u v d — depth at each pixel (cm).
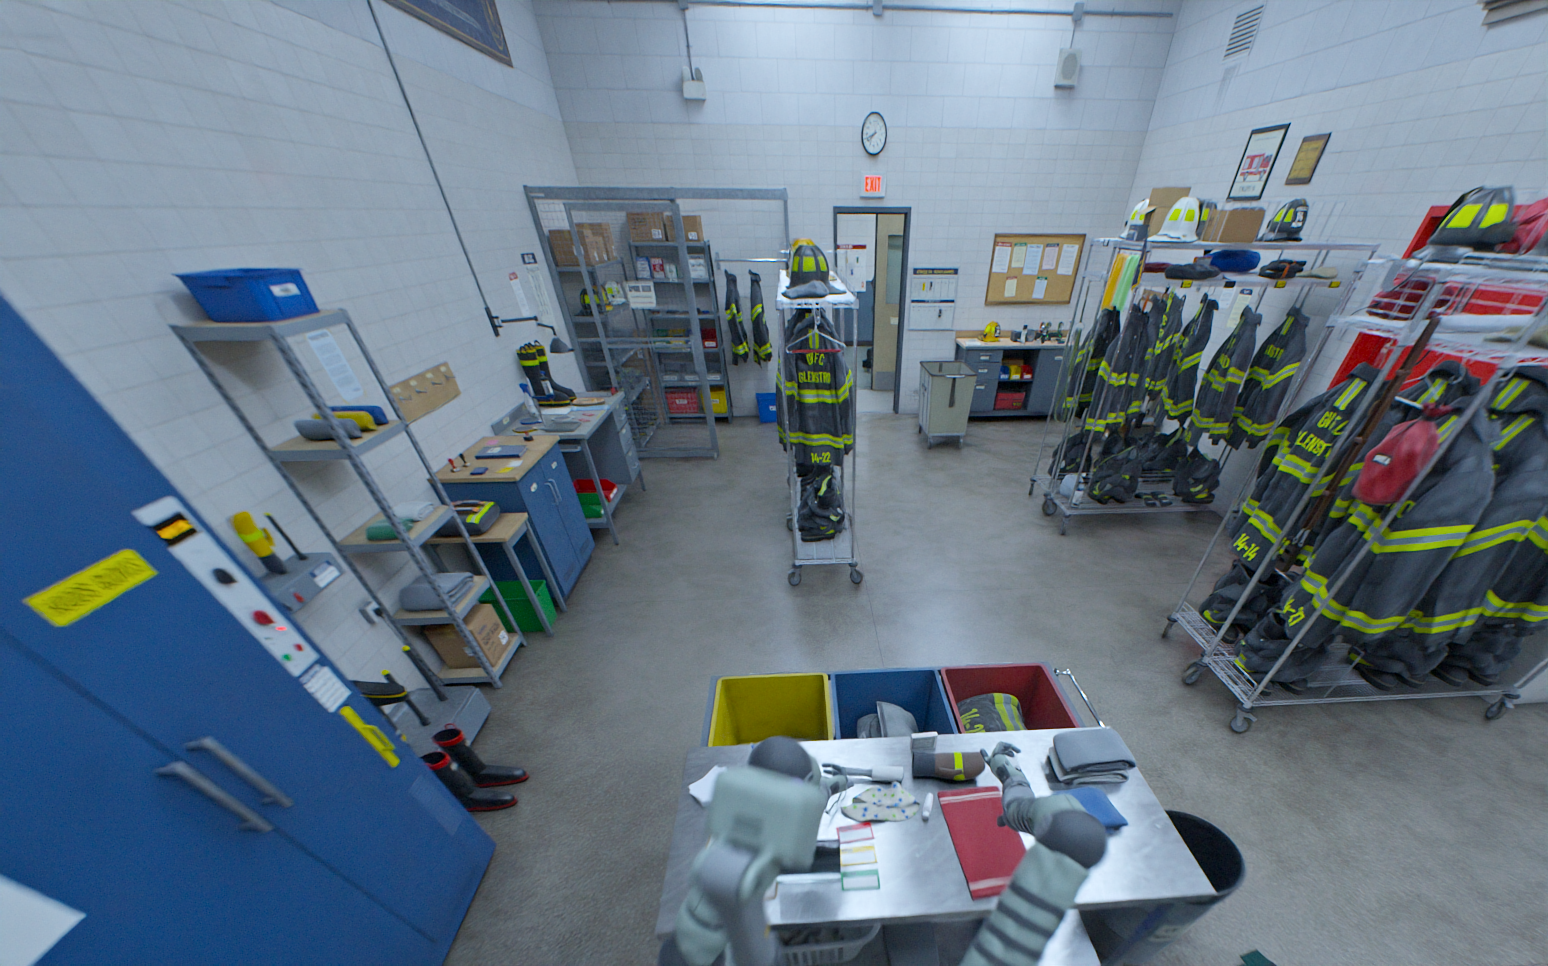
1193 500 511.0
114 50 194.5
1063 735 167.9
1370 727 325.2
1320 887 247.5
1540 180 304.9
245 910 141.9
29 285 169.3
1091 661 371.8
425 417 345.6
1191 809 279.6
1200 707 337.6
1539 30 301.8
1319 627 272.4
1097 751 161.9
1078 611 418.5
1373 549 244.6
